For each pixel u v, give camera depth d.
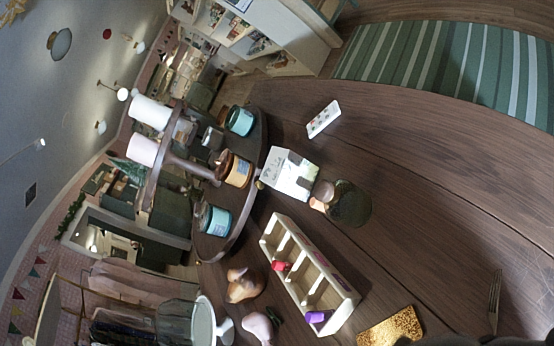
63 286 1.239
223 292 0.687
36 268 1.029
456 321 0.186
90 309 1.344
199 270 0.924
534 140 0.143
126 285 1.659
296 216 0.520
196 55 5.963
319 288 0.365
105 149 4.445
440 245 0.247
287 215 0.547
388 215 0.335
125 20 2.332
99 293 1.227
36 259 1.086
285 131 0.683
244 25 1.944
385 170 0.365
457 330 0.179
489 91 0.716
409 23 1.273
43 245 1.311
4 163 0.578
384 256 0.317
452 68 0.933
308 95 0.643
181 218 3.580
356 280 0.342
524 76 0.508
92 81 2.239
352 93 0.491
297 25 1.795
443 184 0.269
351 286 0.340
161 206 3.523
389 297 0.283
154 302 1.732
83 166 3.098
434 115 0.306
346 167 0.443
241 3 1.498
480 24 0.747
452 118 0.276
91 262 1.828
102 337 0.956
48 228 1.540
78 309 1.215
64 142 1.925
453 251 0.228
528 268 0.121
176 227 3.563
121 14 2.057
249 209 0.607
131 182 3.807
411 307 0.242
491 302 0.149
